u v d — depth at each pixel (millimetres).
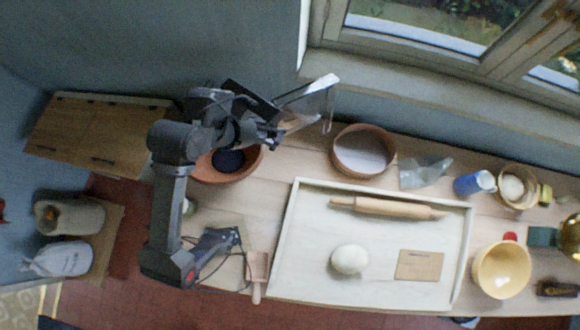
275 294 725
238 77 755
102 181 1659
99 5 454
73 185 1456
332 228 792
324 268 752
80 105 958
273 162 878
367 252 767
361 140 892
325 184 793
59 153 885
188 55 658
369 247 772
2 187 944
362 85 655
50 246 1101
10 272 1002
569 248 646
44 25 527
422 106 713
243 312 1408
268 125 529
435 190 851
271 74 711
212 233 645
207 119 317
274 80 743
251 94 368
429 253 759
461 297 728
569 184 859
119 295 1410
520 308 702
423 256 757
